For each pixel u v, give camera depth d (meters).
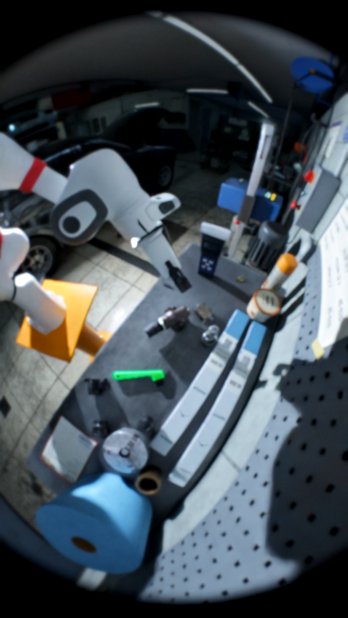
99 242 2.086
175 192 2.847
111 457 0.324
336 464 0.076
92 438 0.387
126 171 0.215
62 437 0.369
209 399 0.467
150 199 0.279
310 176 0.451
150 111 1.735
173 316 0.537
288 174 1.774
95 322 1.534
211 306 0.622
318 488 0.070
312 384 0.211
